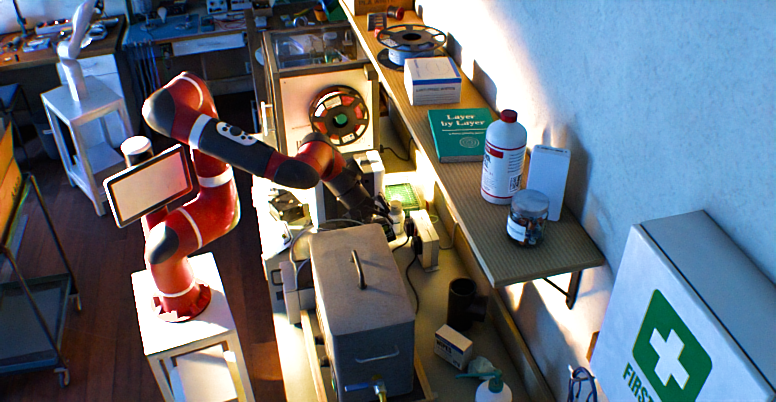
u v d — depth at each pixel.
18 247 3.351
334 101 2.080
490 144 1.207
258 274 3.231
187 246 1.807
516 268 1.128
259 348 2.845
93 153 3.676
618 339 0.905
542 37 1.259
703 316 0.701
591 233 1.194
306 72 2.073
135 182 1.712
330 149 1.690
